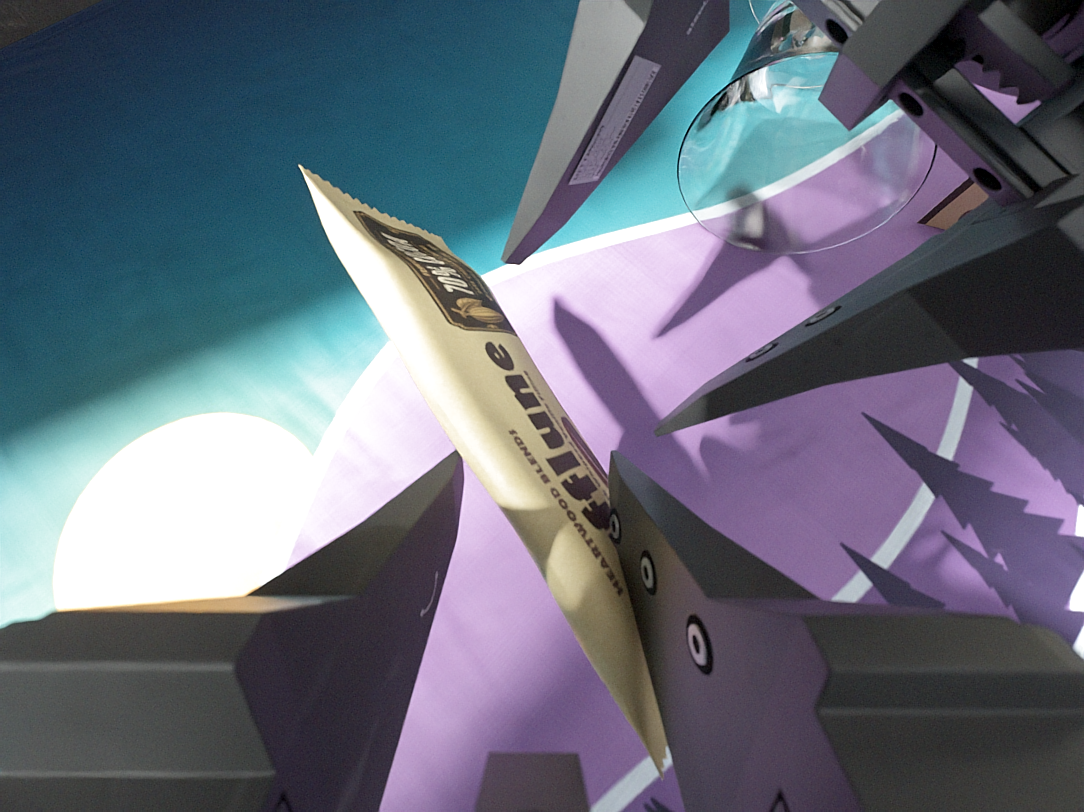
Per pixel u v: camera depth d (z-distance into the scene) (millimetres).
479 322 137
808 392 254
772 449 243
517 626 211
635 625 104
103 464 227
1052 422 254
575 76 102
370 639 74
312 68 315
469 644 208
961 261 80
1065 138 86
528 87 318
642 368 255
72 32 317
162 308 254
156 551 215
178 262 264
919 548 230
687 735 80
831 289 276
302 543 219
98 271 260
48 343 245
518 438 117
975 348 84
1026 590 226
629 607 105
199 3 331
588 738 199
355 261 123
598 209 288
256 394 241
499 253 274
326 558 78
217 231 271
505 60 325
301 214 277
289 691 54
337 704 66
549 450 123
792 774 51
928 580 225
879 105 107
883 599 222
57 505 220
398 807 188
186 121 296
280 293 260
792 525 231
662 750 97
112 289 257
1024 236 71
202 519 220
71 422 232
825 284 277
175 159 286
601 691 205
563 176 111
